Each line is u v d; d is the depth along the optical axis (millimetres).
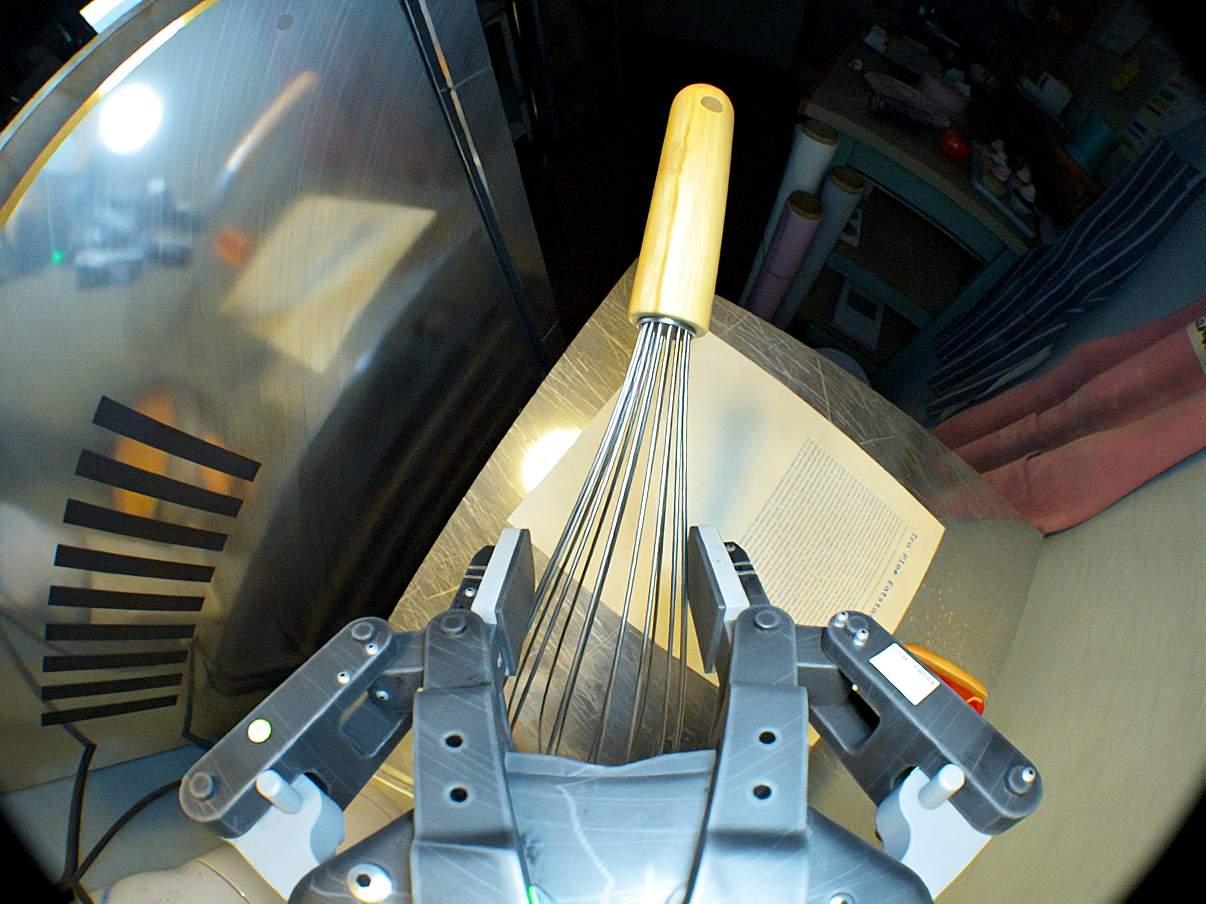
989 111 625
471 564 102
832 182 519
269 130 101
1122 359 179
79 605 76
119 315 79
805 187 569
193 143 73
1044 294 340
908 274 871
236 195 107
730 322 327
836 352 1073
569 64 1569
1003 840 98
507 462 306
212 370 140
